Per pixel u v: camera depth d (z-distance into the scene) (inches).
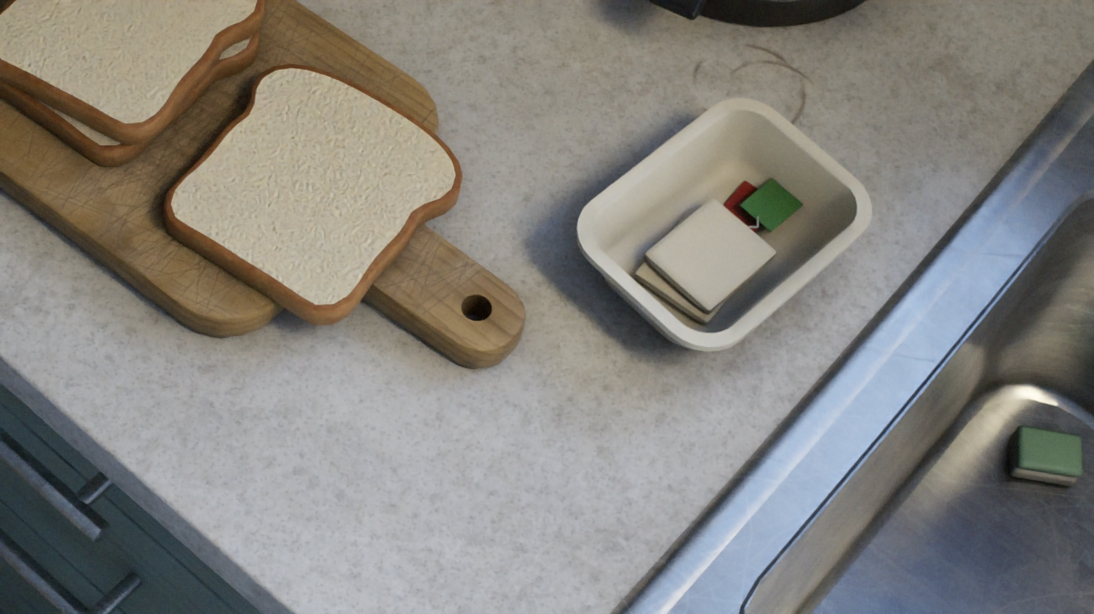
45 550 48.23
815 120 38.01
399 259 35.53
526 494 33.93
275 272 34.79
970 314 35.65
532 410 34.77
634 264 36.13
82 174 36.48
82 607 43.50
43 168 36.55
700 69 38.64
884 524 40.90
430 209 35.60
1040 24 39.31
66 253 36.44
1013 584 40.17
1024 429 41.28
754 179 36.98
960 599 40.02
